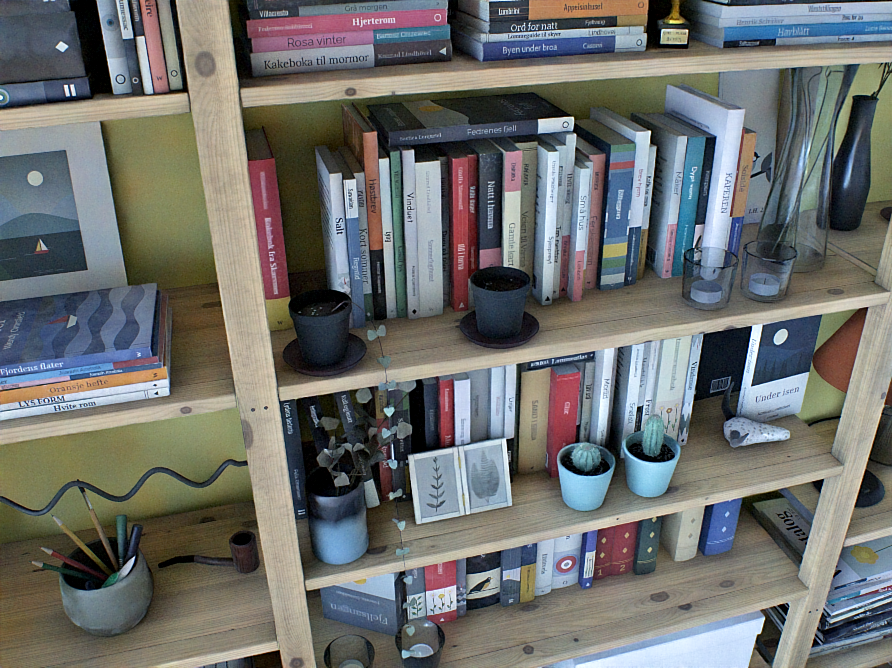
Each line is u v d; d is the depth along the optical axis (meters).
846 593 1.456
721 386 1.393
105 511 1.288
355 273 0.986
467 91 1.134
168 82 0.750
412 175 0.951
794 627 1.407
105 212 1.044
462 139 0.969
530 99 1.071
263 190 0.932
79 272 1.052
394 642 1.275
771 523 1.586
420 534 1.117
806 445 1.273
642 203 1.062
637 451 1.172
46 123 0.720
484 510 1.151
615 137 1.038
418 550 1.090
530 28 0.839
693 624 1.306
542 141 1.012
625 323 1.021
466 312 1.054
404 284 1.023
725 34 0.888
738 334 1.351
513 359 0.972
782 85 1.260
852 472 1.241
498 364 0.969
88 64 0.763
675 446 1.172
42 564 1.030
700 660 1.396
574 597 1.350
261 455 0.940
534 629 1.293
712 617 1.311
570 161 1.001
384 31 0.811
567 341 0.984
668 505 1.160
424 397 1.111
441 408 1.109
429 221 0.985
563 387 1.143
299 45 0.793
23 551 1.229
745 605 1.325
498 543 1.105
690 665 1.395
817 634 1.506
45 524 1.270
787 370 1.293
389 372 0.934
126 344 0.867
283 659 1.099
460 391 1.097
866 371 1.156
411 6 0.804
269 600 1.143
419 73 0.792
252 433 0.923
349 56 0.808
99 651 1.065
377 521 1.141
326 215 1.008
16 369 0.836
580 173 0.993
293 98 0.767
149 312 0.931
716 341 1.341
